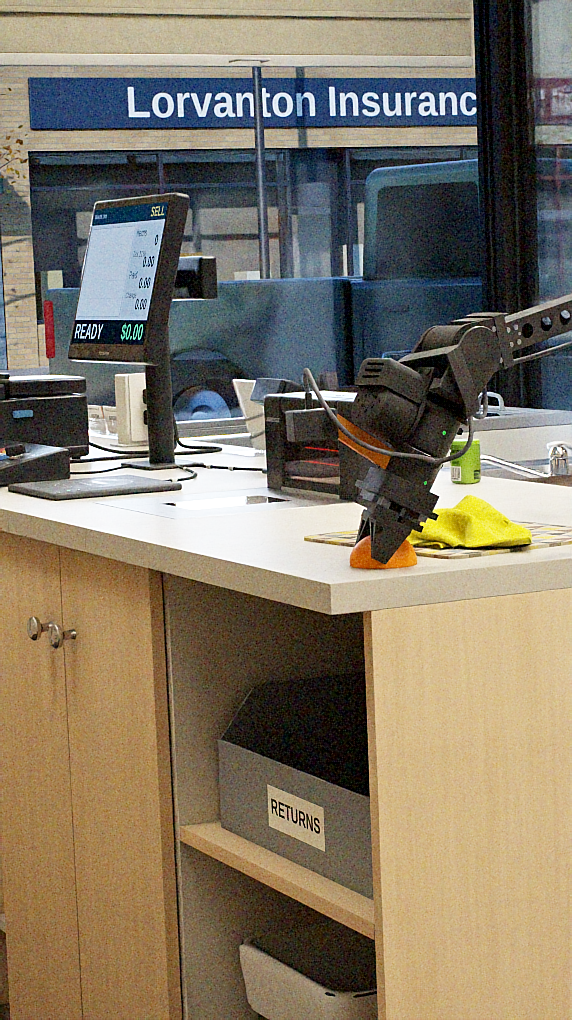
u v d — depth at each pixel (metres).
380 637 2.305
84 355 3.756
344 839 2.483
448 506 2.952
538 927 2.418
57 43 5.618
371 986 2.878
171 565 2.635
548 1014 2.433
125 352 3.600
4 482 3.479
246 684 2.824
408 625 2.319
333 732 2.837
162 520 2.921
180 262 3.704
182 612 2.778
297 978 2.644
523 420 5.503
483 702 2.366
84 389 3.949
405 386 2.348
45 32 5.602
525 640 2.383
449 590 2.337
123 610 2.849
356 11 5.968
